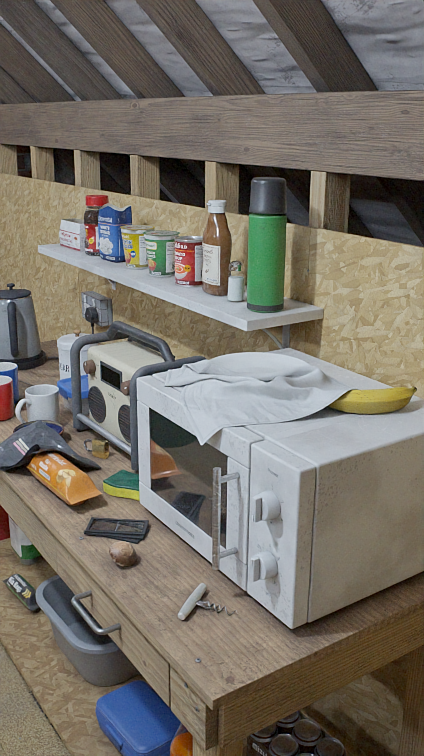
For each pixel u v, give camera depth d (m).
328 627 1.119
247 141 1.724
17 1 2.311
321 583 1.097
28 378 2.185
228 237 1.644
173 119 1.967
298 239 1.616
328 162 1.516
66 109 2.502
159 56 2.153
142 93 2.196
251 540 1.138
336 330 1.565
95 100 2.325
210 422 1.175
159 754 1.617
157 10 1.736
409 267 1.372
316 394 1.237
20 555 2.382
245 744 1.707
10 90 3.142
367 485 1.095
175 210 2.013
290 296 1.671
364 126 1.419
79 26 2.053
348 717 1.752
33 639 2.049
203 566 1.272
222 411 1.207
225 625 1.122
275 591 1.107
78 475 1.448
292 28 1.481
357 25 1.500
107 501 1.485
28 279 3.040
